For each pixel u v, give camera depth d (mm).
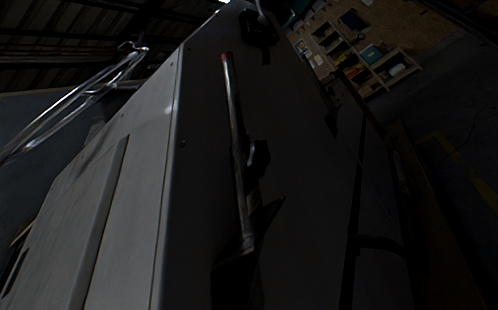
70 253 188
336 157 386
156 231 140
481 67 1197
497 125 674
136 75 4276
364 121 741
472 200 495
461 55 1691
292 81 486
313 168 307
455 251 293
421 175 482
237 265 147
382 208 383
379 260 274
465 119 822
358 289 217
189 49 280
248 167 166
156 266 125
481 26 1188
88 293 159
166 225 138
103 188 209
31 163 1089
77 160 365
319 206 260
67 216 238
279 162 261
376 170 495
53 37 2727
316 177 297
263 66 423
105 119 422
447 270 279
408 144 651
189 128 199
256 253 143
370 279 239
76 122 1342
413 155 578
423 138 895
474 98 926
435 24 2559
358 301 207
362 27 3226
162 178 165
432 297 263
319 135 397
